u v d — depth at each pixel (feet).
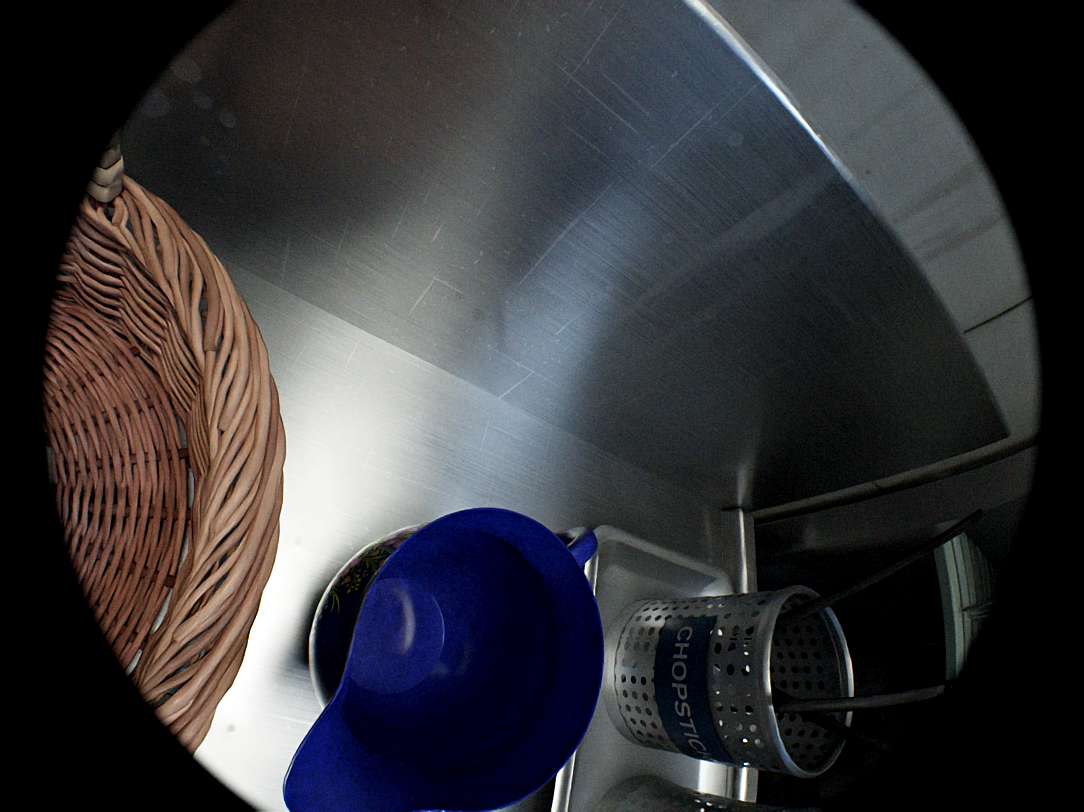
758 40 0.463
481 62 0.477
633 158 0.546
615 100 0.490
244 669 0.602
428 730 0.626
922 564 1.827
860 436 0.953
